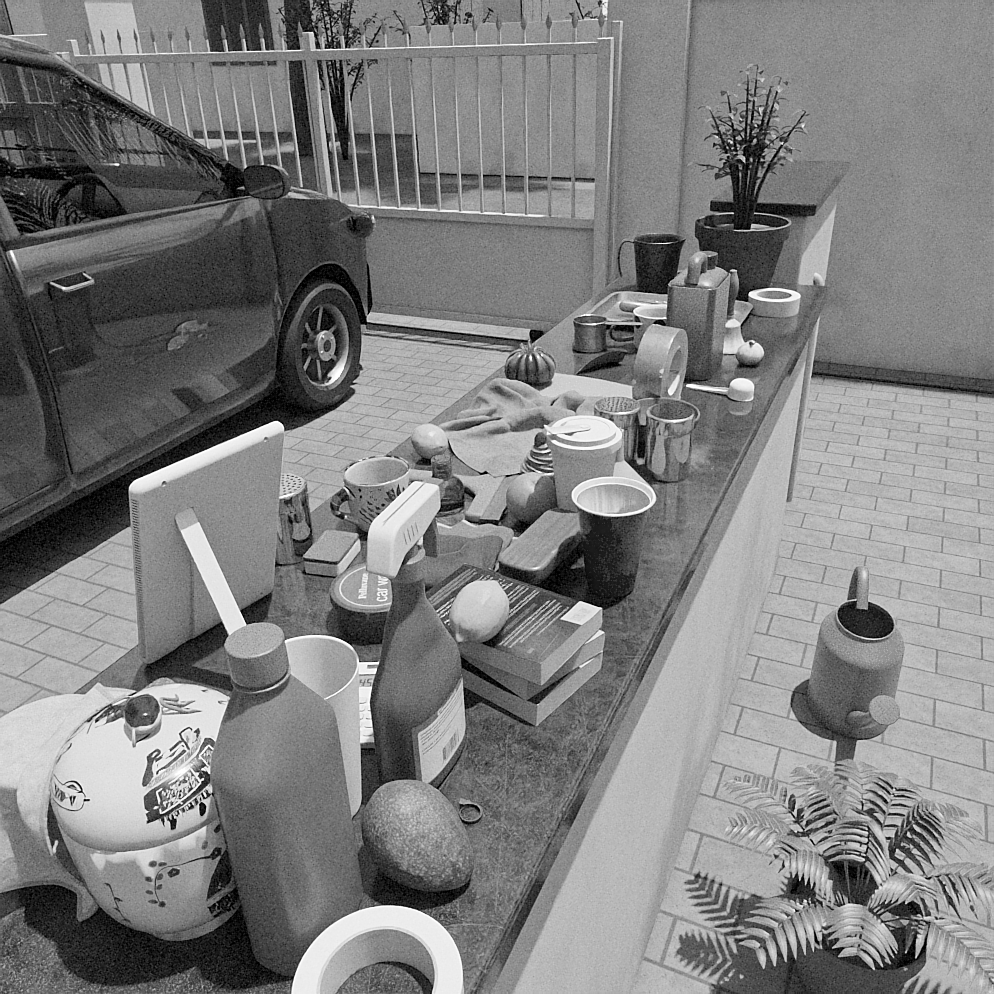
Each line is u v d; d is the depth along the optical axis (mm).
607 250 4069
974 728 1974
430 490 707
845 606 2019
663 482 1291
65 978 638
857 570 2027
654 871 1459
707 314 1588
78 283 2487
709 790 1838
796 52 3595
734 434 1433
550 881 866
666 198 3992
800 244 2227
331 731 595
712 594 1515
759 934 1257
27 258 2357
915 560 2584
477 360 4271
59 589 2596
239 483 904
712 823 1763
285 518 1092
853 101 3586
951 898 1320
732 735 1977
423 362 4271
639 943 1445
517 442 1411
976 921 1558
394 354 4391
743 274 2044
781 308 1974
